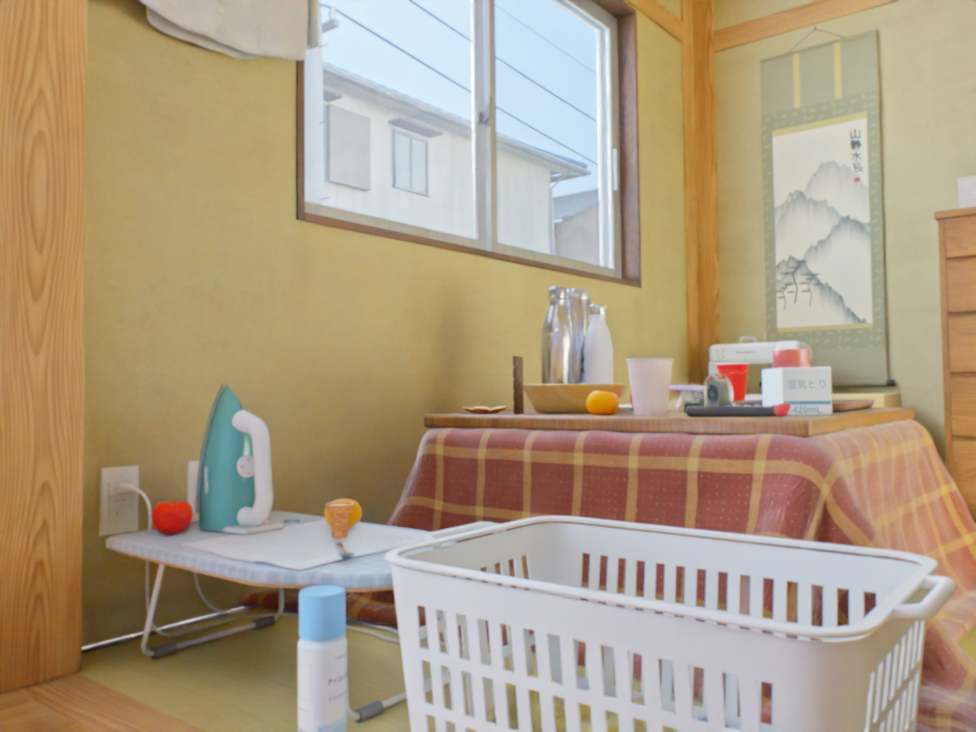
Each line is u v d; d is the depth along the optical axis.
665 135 3.301
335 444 1.861
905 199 2.992
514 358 1.626
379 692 1.174
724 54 3.445
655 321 3.174
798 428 1.217
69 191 1.284
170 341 1.545
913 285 2.969
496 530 1.086
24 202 1.230
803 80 3.227
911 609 0.670
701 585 1.242
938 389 2.910
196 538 1.308
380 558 1.136
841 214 3.127
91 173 1.435
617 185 3.105
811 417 1.316
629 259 3.088
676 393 1.734
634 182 3.083
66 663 1.257
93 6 1.448
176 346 1.554
